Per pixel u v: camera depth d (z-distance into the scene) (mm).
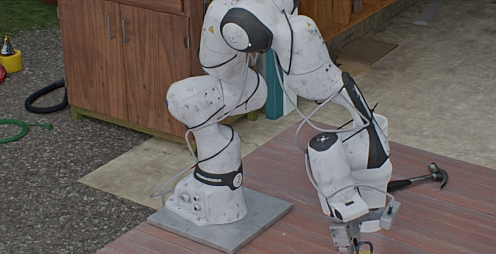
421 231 2416
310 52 2048
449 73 5499
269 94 4885
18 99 5235
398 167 2738
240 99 2227
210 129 2324
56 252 3805
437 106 5071
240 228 2410
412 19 6397
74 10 4645
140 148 4656
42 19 6501
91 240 3884
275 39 2052
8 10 6696
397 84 5358
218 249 2347
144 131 4700
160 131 4637
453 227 2432
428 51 5834
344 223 2163
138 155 4586
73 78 4832
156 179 4359
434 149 4602
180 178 4365
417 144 4655
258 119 4950
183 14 4276
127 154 4598
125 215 4065
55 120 4966
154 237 2407
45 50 5943
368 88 5311
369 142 2168
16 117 5015
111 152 4620
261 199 2545
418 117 4945
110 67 4646
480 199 2562
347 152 2186
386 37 6077
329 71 2090
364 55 5744
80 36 4688
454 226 2436
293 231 2424
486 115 4957
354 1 6052
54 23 6422
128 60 4557
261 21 2027
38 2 6860
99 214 4076
